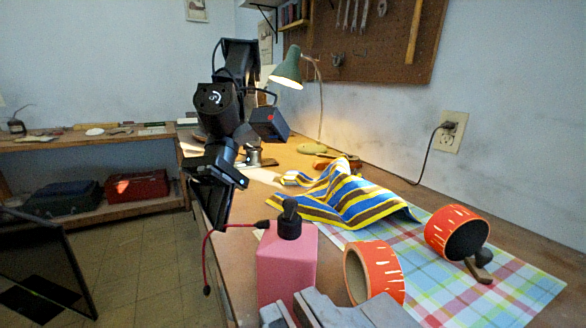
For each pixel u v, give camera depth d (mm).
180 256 1639
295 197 607
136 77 2072
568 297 387
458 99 657
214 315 1242
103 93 2006
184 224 1989
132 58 2015
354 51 941
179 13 2056
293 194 707
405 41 745
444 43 667
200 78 2304
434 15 658
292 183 776
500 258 468
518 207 576
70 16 1765
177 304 1297
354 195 562
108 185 1923
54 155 1998
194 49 2198
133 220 2029
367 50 883
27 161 1933
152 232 1881
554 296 388
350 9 926
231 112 358
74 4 1753
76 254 1638
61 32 1772
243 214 600
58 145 1542
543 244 512
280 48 1536
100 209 1908
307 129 1390
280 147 1172
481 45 593
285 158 1016
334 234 530
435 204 667
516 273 432
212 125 363
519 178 566
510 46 545
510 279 419
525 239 527
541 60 504
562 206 509
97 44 1885
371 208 537
